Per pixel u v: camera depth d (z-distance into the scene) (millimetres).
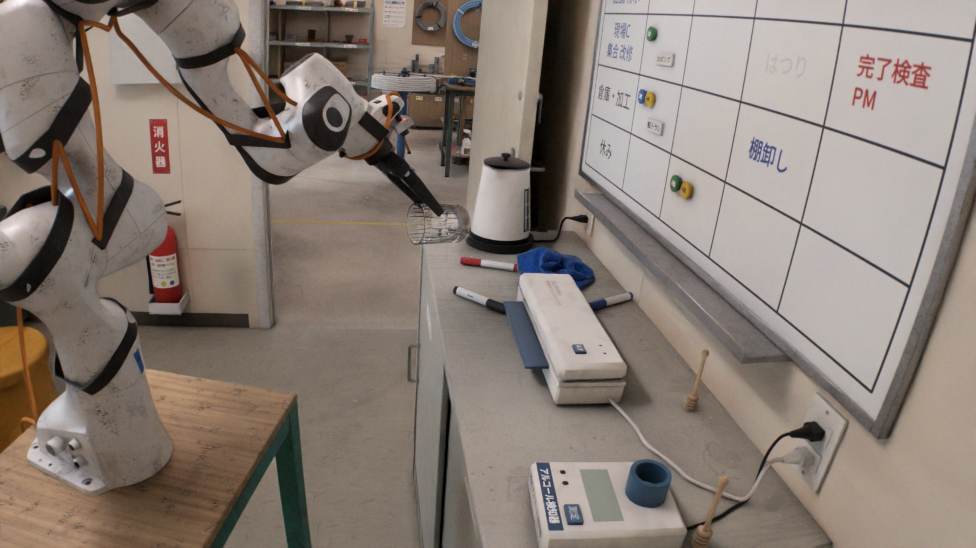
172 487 744
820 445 727
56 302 600
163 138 2393
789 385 811
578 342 976
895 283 607
